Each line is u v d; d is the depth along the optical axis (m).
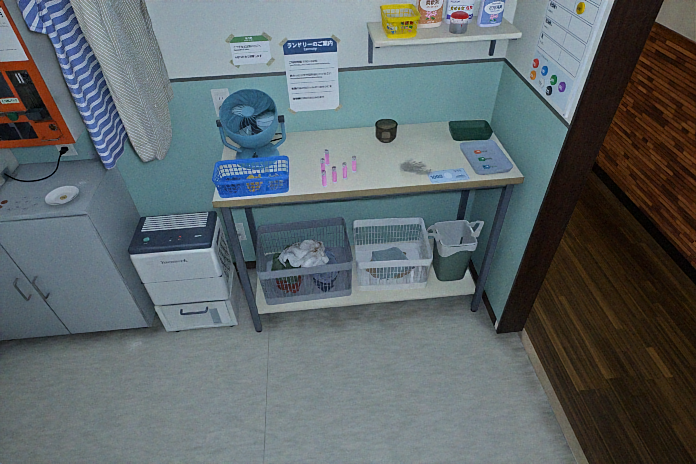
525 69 1.633
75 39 1.244
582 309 2.221
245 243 2.357
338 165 1.717
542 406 1.855
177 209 2.159
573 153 1.433
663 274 2.379
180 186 2.069
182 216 1.910
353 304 2.130
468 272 2.247
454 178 1.631
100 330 2.127
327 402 1.893
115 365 2.052
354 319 2.212
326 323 2.198
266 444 1.769
